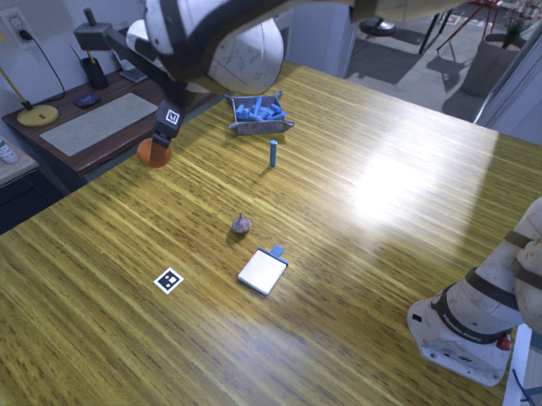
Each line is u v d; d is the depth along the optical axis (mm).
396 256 767
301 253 765
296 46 1937
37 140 1060
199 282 707
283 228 813
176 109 445
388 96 1262
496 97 1714
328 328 648
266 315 663
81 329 632
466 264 758
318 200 881
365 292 703
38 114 1116
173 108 443
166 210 841
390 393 574
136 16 1353
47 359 595
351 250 775
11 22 1028
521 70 1504
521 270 357
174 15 255
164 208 846
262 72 348
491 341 525
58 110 1178
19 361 592
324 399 564
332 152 1021
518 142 1081
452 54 3359
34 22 1082
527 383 1302
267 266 720
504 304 444
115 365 591
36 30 1098
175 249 762
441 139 1084
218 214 837
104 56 1327
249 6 232
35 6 1062
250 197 880
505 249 443
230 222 821
